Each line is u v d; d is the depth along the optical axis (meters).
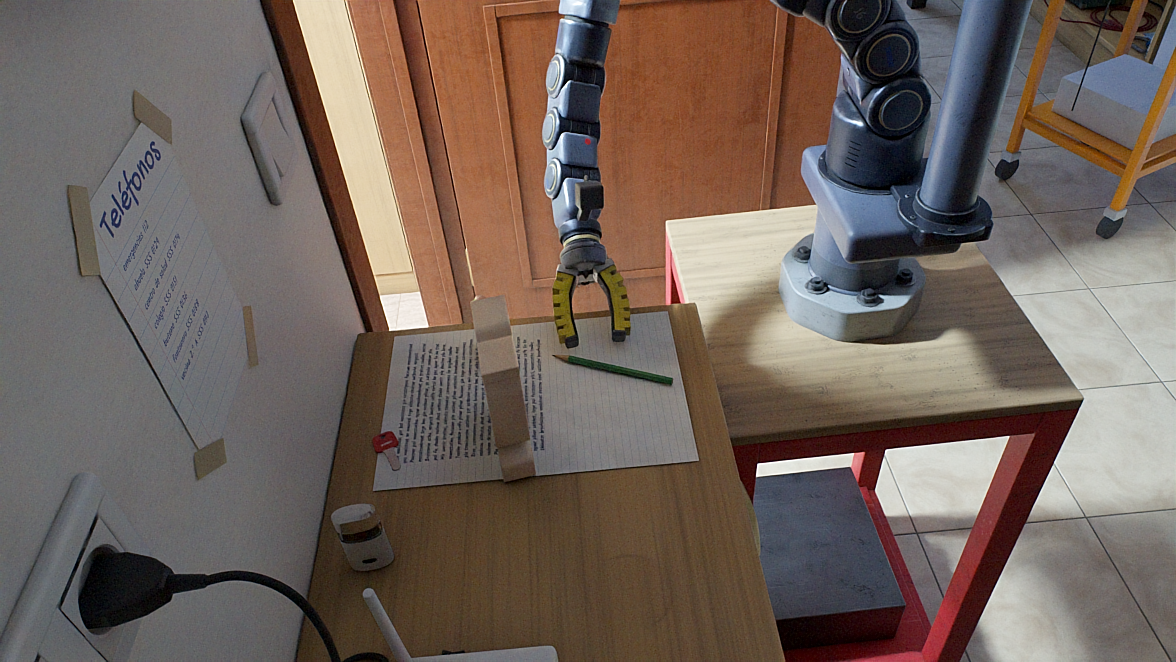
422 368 0.900
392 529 0.756
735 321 1.050
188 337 0.544
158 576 0.406
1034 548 1.660
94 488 0.410
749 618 0.671
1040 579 1.612
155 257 0.511
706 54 1.668
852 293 0.999
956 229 0.838
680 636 0.664
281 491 0.684
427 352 0.918
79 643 0.387
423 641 0.676
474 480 0.788
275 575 0.655
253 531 0.621
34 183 0.403
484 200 1.861
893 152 0.876
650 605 0.685
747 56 1.676
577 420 0.832
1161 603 1.560
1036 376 0.951
